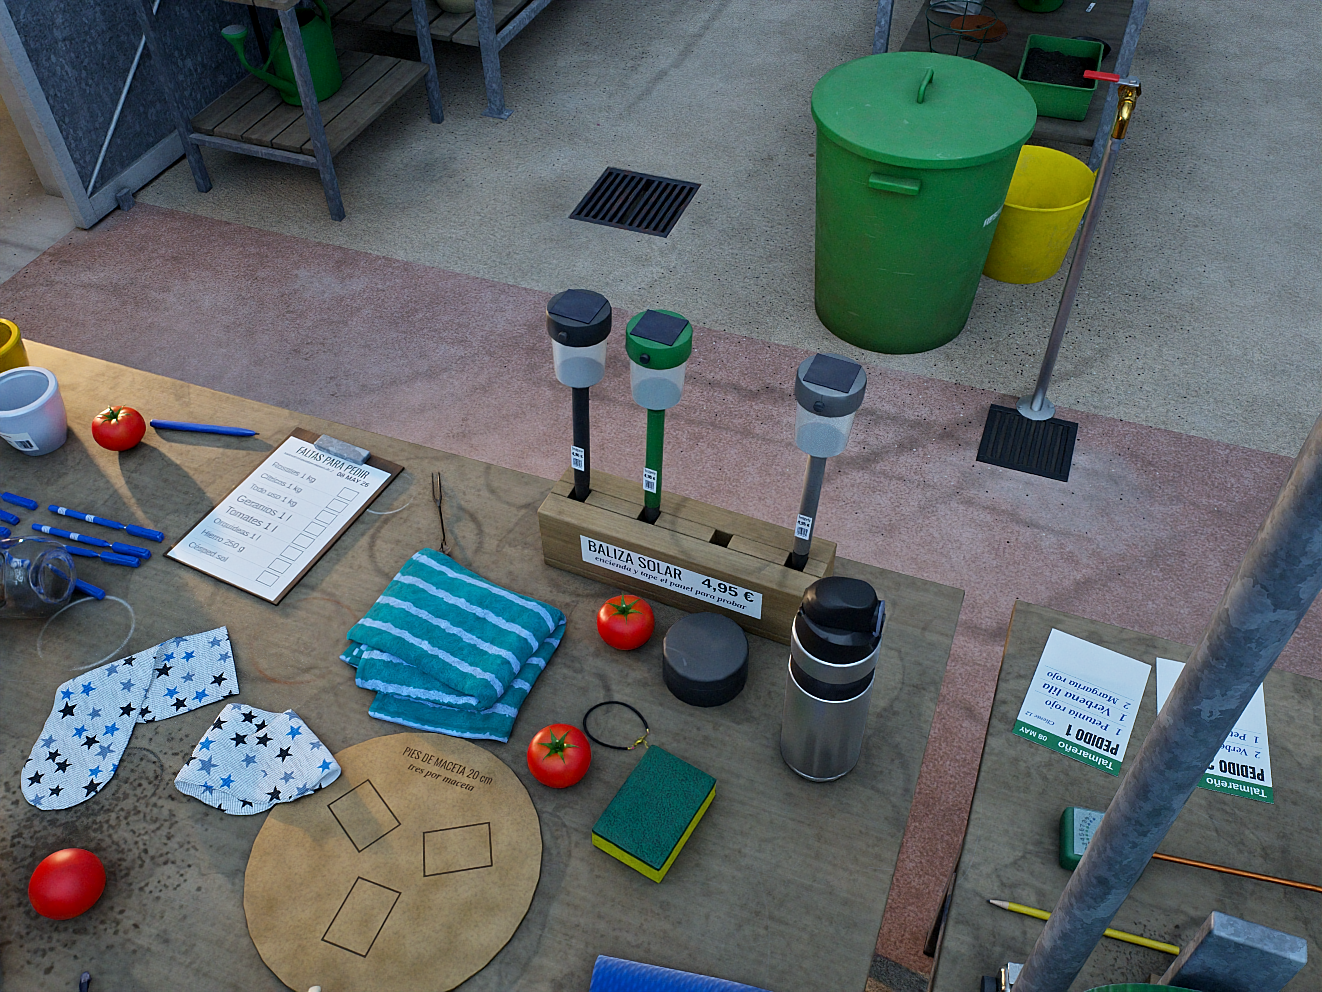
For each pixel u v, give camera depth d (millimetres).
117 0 3140
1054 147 3491
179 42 3390
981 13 3636
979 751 2048
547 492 1324
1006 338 2856
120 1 3150
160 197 3358
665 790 1021
